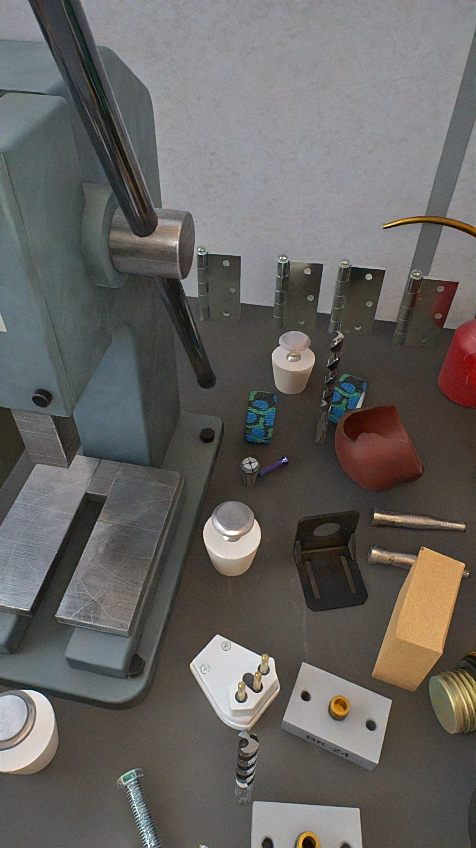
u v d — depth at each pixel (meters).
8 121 0.201
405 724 0.371
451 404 0.580
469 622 0.419
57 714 0.373
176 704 0.378
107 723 0.369
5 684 0.381
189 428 0.529
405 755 0.358
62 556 0.434
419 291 0.594
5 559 0.394
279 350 0.579
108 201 0.252
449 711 0.345
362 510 0.488
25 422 0.319
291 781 0.348
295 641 0.408
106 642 0.366
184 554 0.438
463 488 0.505
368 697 0.363
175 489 0.438
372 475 0.458
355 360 0.627
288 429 0.554
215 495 0.498
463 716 0.339
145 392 0.413
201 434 0.514
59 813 0.335
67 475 0.446
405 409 0.575
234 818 0.334
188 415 0.541
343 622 0.418
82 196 0.248
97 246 0.252
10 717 0.314
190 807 0.338
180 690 0.384
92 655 0.360
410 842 0.327
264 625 0.416
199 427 0.530
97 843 0.325
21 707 0.318
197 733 0.366
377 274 0.599
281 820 0.317
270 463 0.523
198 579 0.441
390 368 0.619
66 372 0.260
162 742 0.362
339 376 0.609
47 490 0.436
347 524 0.435
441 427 0.557
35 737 0.330
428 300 0.600
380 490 0.478
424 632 0.342
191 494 0.476
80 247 0.253
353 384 0.527
